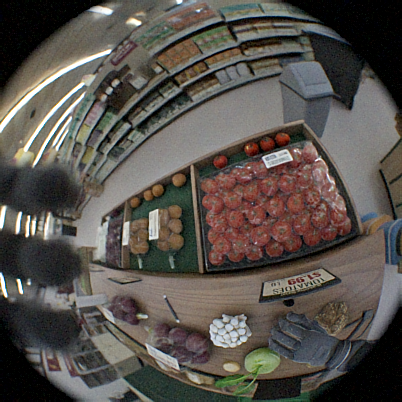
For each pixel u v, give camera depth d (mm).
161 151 2130
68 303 3808
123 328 496
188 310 325
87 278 1601
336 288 136
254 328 217
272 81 1190
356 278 105
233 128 1446
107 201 3096
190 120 1920
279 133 415
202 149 1642
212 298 299
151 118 2072
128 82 1322
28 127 1074
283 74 463
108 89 1230
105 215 1134
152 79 1421
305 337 82
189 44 776
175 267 566
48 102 1424
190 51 900
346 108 516
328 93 324
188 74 1296
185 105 1854
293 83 452
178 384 727
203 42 746
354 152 567
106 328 2392
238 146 522
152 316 394
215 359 227
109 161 2835
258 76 1206
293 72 358
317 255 256
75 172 2832
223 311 274
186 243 573
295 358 62
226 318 218
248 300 251
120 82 1202
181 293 351
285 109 831
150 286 425
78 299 449
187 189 666
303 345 72
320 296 156
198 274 462
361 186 531
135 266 726
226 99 1607
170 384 711
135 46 738
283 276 224
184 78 1361
